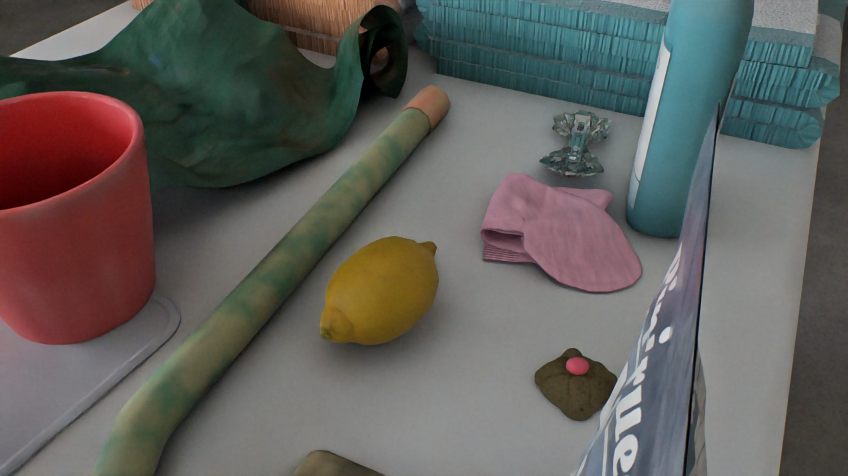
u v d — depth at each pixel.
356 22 0.533
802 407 1.233
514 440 0.318
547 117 0.540
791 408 1.232
